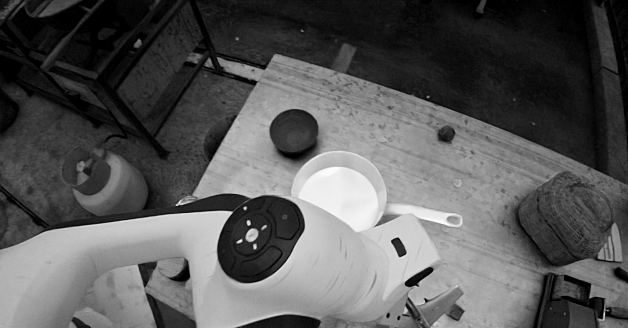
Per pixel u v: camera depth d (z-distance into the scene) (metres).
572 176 0.643
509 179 0.799
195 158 1.743
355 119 0.888
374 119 0.885
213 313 0.260
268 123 0.895
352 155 0.766
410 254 0.315
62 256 0.246
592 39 1.940
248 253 0.228
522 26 2.064
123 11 1.124
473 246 0.737
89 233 0.278
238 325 0.254
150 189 1.683
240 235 0.241
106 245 0.288
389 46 1.995
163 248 0.330
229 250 0.237
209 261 0.301
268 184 0.825
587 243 0.584
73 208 1.656
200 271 0.300
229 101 1.878
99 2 1.015
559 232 0.631
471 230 0.753
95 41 1.367
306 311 0.260
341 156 0.781
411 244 0.321
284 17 2.138
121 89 1.289
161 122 1.624
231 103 1.872
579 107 1.776
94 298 0.801
